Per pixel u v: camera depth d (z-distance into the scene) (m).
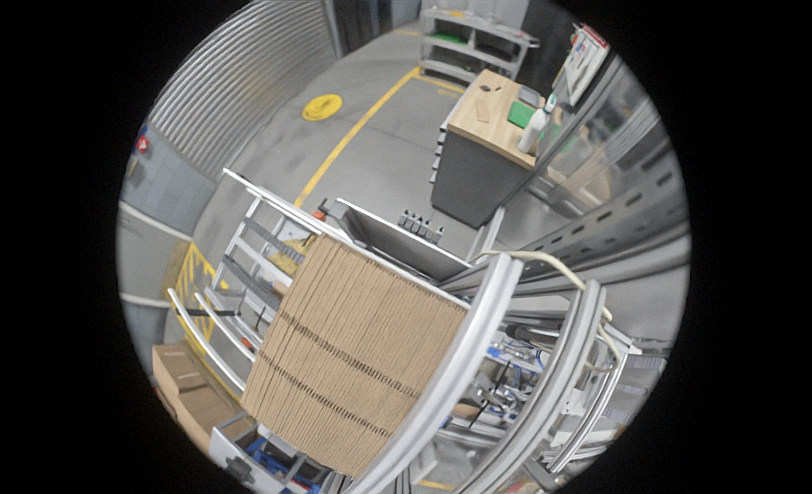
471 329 0.259
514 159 0.763
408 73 2.070
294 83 1.898
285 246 0.904
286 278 0.918
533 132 0.628
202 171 1.423
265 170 1.726
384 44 2.334
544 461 0.270
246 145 1.820
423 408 0.232
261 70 1.375
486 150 0.813
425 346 0.408
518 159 0.750
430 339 0.415
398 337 0.413
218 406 0.942
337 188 1.655
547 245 0.342
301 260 0.888
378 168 1.698
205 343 0.475
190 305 1.387
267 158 1.763
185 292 1.417
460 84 2.020
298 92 1.988
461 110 0.800
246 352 0.630
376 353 0.405
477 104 0.810
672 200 0.077
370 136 1.790
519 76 1.724
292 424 0.352
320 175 1.690
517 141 0.745
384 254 0.904
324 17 1.431
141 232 0.831
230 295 1.084
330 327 0.418
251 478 0.371
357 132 1.806
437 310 0.431
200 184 1.458
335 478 0.325
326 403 0.374
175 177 1.107
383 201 1.622
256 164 1.751
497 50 1.439
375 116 1.859
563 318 0.400
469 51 1.472
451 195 1.296
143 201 0.791
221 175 1.698
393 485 0.354
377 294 0.435
